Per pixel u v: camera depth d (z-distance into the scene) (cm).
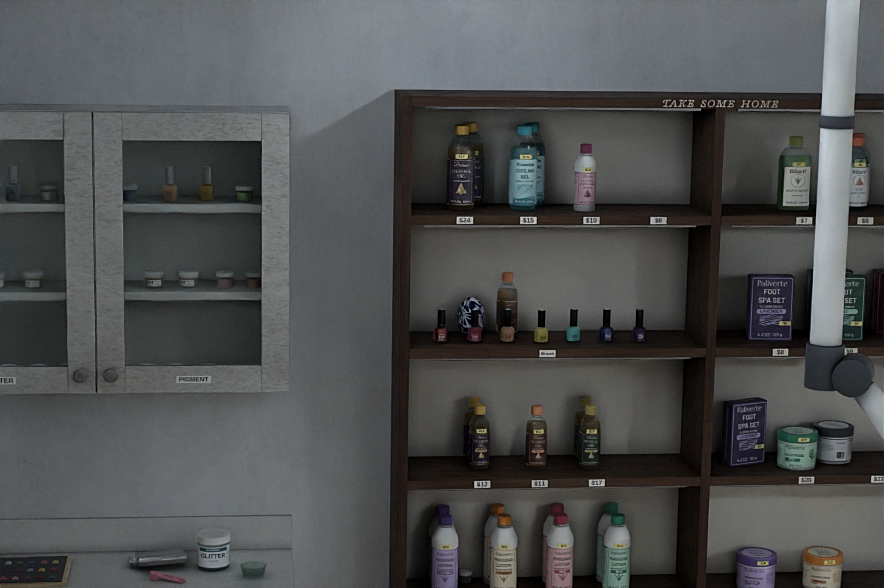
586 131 432.4
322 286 433.5
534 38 428.8
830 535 455.5
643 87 433.3
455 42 427.1
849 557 457.0
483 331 437.2
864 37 436.7
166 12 419.3
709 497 450.7
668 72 433.3
